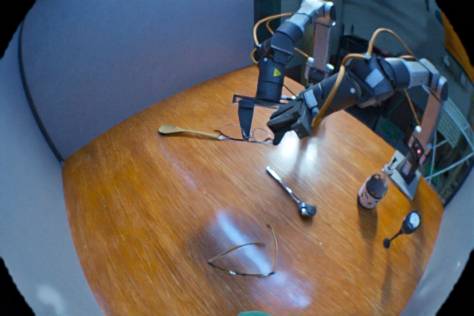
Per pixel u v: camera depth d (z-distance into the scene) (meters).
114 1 0.430
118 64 0.620
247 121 0.465
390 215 0.468
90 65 0.538
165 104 0.830
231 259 0.438
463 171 0.852
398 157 0.593
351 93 0.276
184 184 0.575
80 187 0.565
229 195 0.550
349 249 0.427
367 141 0.665
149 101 0.816
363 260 0.399
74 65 0.486
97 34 0.479
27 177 0.299
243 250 0.452
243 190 0.559
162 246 0.457
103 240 0.452
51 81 0.441
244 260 0.436
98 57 0.543
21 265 0.105
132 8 0.501
